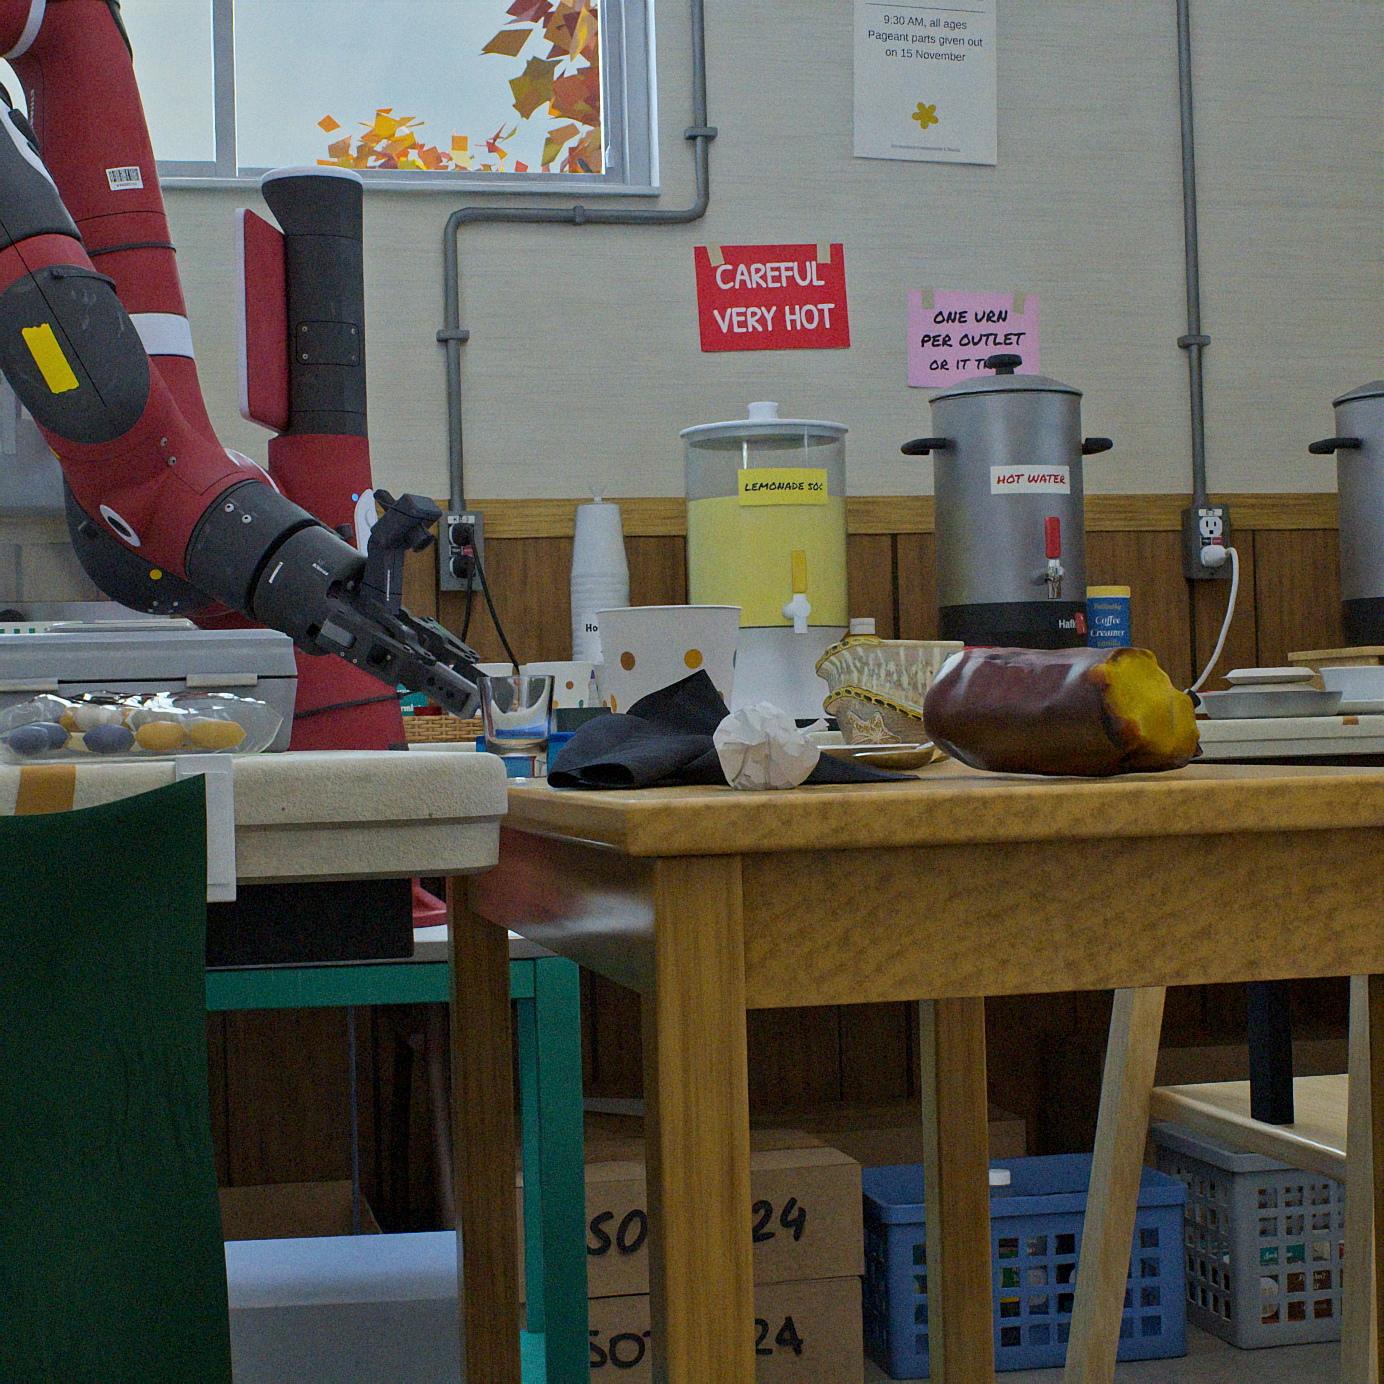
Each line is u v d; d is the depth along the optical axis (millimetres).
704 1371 974
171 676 1433
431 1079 2851
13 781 881
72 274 1569
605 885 1128
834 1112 3377
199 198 3388
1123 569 3669
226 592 1638
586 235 3505
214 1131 3367
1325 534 3741
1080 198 3668
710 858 978
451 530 3405
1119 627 3384
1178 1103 1617
